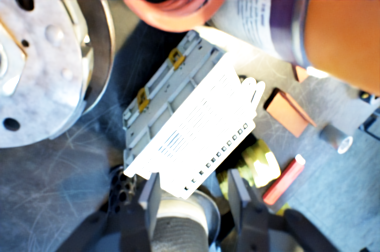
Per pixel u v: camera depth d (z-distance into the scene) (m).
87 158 0.249
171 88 0.186
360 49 0.069
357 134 2.338
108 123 0.237
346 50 0.074
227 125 0.184
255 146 0.320
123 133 0.250
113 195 0.237
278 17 0.100
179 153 0.177
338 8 0.072
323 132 0.407
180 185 0.199
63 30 0.114
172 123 0.157
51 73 0.122
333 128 0.396
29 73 0.120
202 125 0.170
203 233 0.347
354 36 0.069
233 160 0.353
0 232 0.255
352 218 3.926
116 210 0.220
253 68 0.273
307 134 0.396
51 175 0.242
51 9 0.107
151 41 0.210
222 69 0.149
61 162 0.239
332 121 0.406
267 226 0.085
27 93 0.125
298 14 0.087
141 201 0.105
